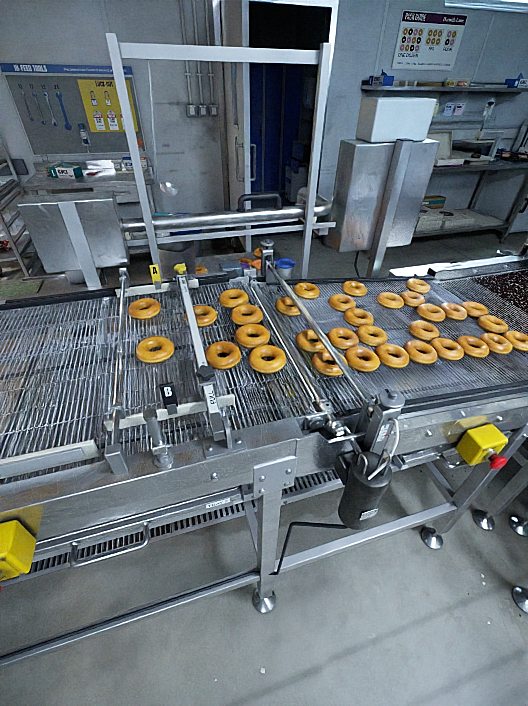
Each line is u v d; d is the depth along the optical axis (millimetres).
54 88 2708
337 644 1185
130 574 1342
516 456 1289
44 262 983
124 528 654
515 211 3942
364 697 1084
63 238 959
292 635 1202
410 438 756
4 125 2767
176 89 2946
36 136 2854
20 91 2662
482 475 1109
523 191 3819
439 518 1357
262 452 616
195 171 3381
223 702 1071
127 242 1101
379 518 1528
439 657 1162
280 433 630
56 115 2810
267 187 5643
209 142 3263
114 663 1138
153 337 831
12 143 2849
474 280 1427
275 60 923
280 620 1235
